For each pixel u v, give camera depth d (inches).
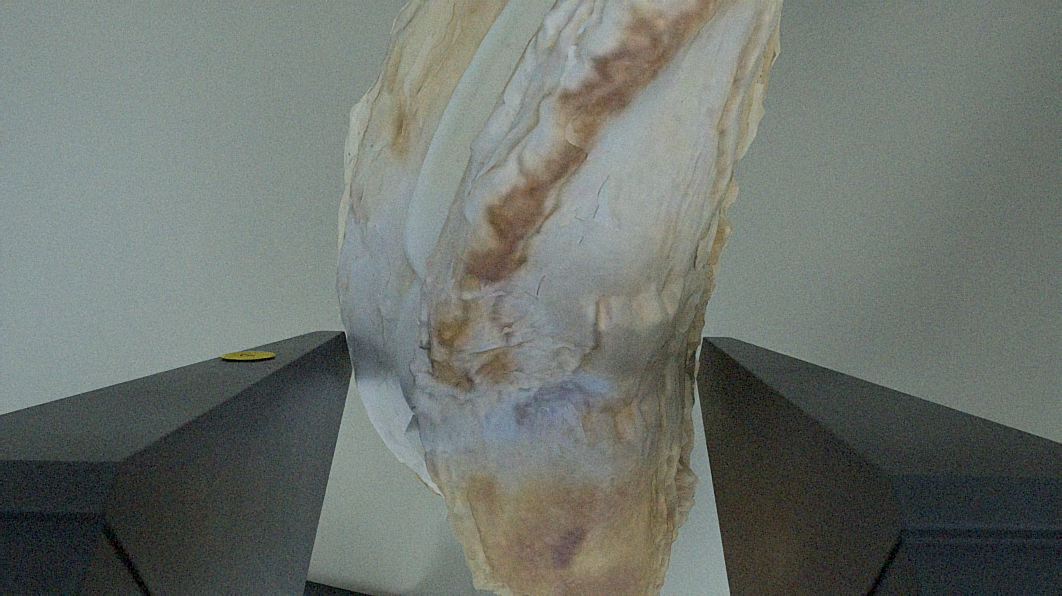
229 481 4.14
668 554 6.65
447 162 5.10
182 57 12.39
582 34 4.17
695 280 5.42
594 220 4.64
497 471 5.87
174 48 12.32
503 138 4.58
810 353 15.89
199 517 3.78
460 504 6.15
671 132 4.52
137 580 3.24
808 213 14.50
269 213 13.64
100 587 2.96
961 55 13.42
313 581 17.52
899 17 13.04
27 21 11.97
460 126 5.03
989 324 15.94
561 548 6.04
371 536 17.08
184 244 13.77
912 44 13.26
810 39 13.08
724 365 5.77
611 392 5.59
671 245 4.85
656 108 4.46
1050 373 16.63
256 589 4.57
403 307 5.58
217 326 14.53
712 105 4.47
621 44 4.09
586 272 4.85
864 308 15.52
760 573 4.76
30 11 11.92
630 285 4.96
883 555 3.08
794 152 13.95
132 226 13.54
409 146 5.51
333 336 6.25
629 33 4.07
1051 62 13.60
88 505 2.94
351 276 6.11
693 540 17.92
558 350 5.31
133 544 3.17
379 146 5.64
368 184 5.74
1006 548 2.94
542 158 4.30
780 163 14.02
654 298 5.04
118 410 3.85
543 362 5.39
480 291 4.81
